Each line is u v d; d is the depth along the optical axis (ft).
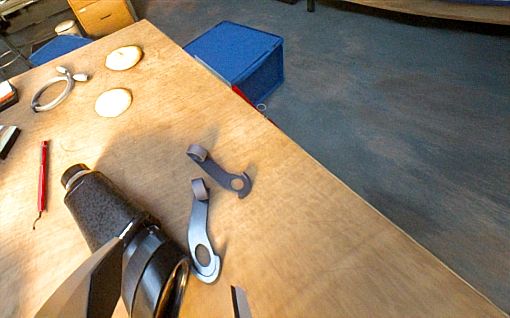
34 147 1.123
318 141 2.458
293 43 4.247
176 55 1.462
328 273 0.446
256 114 0.865
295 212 0.527
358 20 3.970
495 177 1.892
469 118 2.206
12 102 1.566
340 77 3.105
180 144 0.878
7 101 1.562
